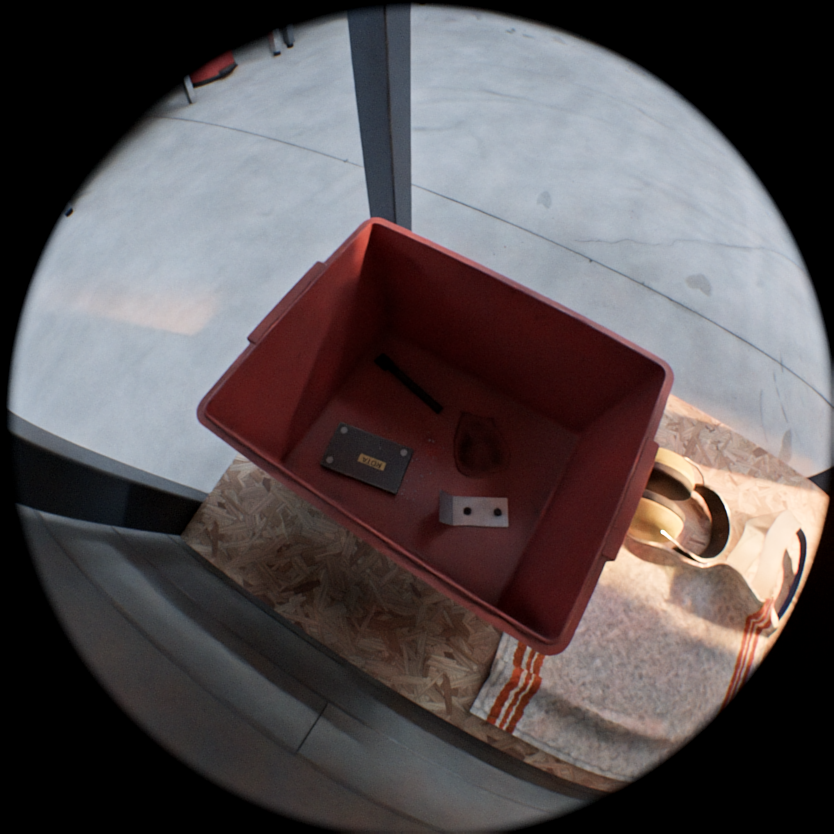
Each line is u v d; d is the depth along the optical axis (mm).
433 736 427
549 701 417
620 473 328
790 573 475
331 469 519
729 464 540
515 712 419
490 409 561
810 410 799
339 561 486
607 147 1143
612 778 382
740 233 1021
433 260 411
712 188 1100
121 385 793
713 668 429
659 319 879
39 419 759
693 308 897
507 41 1481
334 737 311
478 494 514
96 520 341
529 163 1087
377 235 425
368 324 542
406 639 453
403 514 503
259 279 902
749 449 549
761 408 797
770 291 937
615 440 390
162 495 425
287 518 504
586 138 1157
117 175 1094
